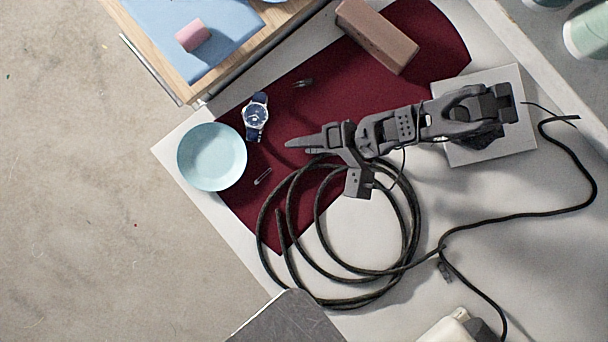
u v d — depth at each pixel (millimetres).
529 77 1016
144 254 1799
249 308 1794
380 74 1015
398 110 826
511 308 1002
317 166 1001
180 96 953
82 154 1810
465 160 998
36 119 1813
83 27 1823
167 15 957
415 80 1015
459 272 1004
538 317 1001
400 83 1014
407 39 935
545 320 1001
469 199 1008
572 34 381
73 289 1796
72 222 1803
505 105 760
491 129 814
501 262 1004
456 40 1017
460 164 998
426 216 1007
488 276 1004
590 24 362
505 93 755
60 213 1803
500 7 394
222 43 956
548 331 1001
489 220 1001
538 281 1004
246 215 1006
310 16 1037
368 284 1003
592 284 1004
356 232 1006
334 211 1007
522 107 1001
